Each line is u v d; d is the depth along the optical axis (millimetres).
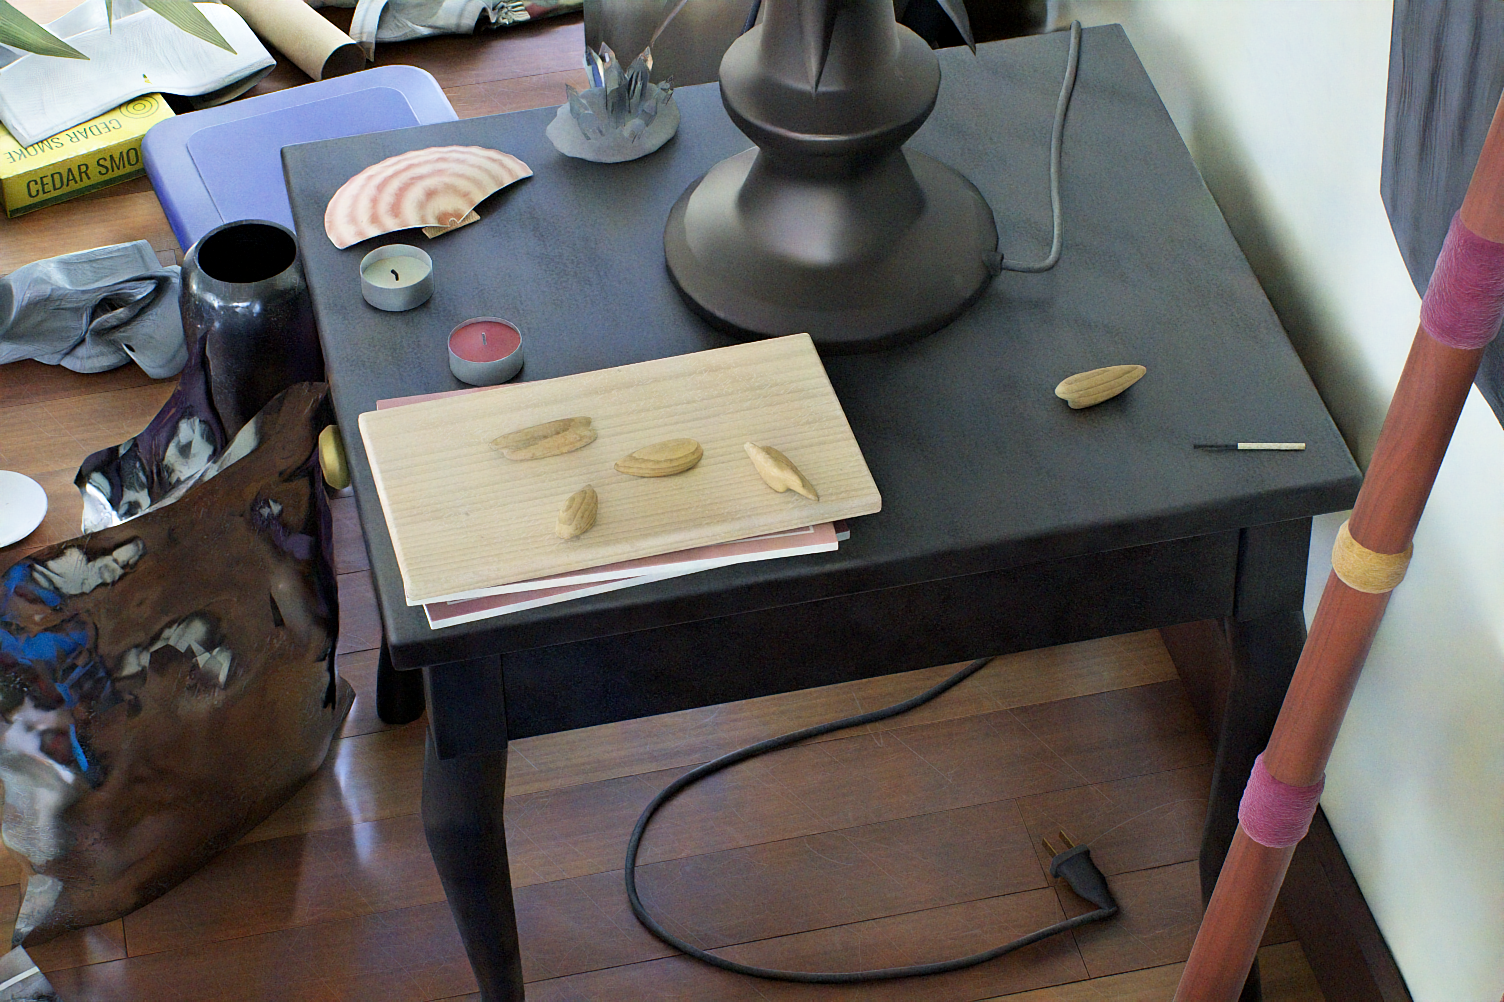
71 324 2601
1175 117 2201
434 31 2876
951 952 2176
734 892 2215
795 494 1812
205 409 2334
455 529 1798
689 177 2046
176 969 2177
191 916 2208
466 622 1782
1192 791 2271
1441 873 1946
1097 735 2308
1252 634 1929
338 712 2316
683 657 1856
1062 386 1885
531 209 2027
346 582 2424
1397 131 1798
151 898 2213
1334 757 2097
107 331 2605
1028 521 1829
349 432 1889
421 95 2732
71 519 2475
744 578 1802
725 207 1976
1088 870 2204
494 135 2078
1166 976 2160
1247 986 2119
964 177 2018
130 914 2210
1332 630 1467
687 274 1955
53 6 2932
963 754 2298
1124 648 2366
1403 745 1973
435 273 1986
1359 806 2066
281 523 2151
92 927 2203
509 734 1864
